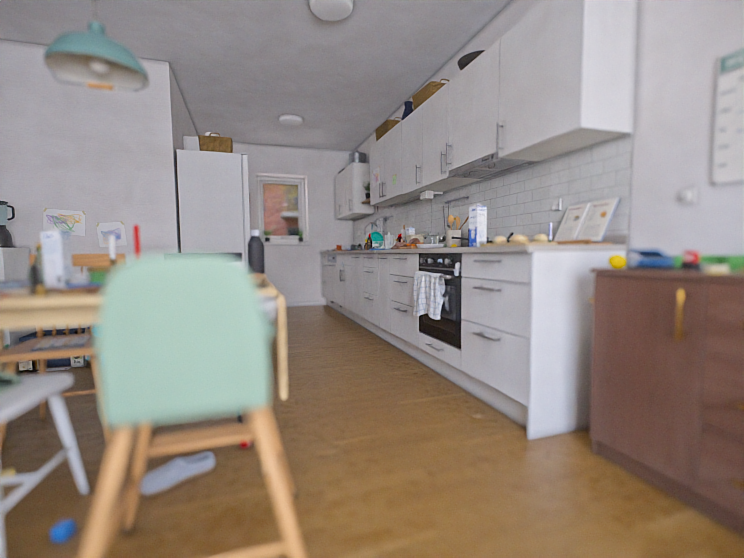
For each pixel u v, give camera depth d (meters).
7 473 1.471
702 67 1.570
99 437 1.838
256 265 2.060
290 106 4.489
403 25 2.912
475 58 2.617
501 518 1.252
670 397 1.323
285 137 5.683
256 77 3.744
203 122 5.002
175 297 0.782
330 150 6.379
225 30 2.953
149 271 0.759
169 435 1.234
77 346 1.758
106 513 0.787
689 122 1.622
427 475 1.497
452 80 2.788
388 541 1.157
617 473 1.497
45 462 1.620
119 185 3.366
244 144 5.948
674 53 1.669
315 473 1.519
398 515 1.271
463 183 3.170
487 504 1.322
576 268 1.799
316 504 1.331
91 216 3.314
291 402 2.247
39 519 1.270
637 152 1.839
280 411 2.120
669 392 1.326
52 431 1.906
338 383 2.566
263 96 4.196
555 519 1.244
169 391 0.813
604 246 1.845
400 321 3.225
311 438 1.807
